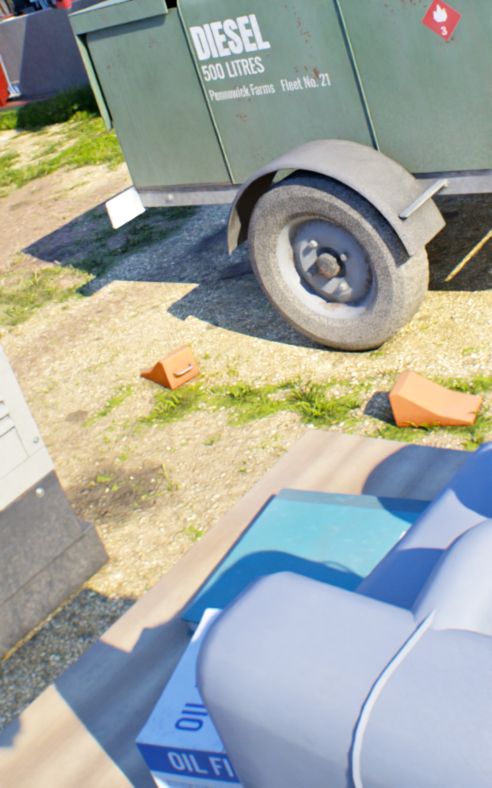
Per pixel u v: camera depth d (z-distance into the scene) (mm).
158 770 415
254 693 243
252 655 250
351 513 679
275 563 649
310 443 817
